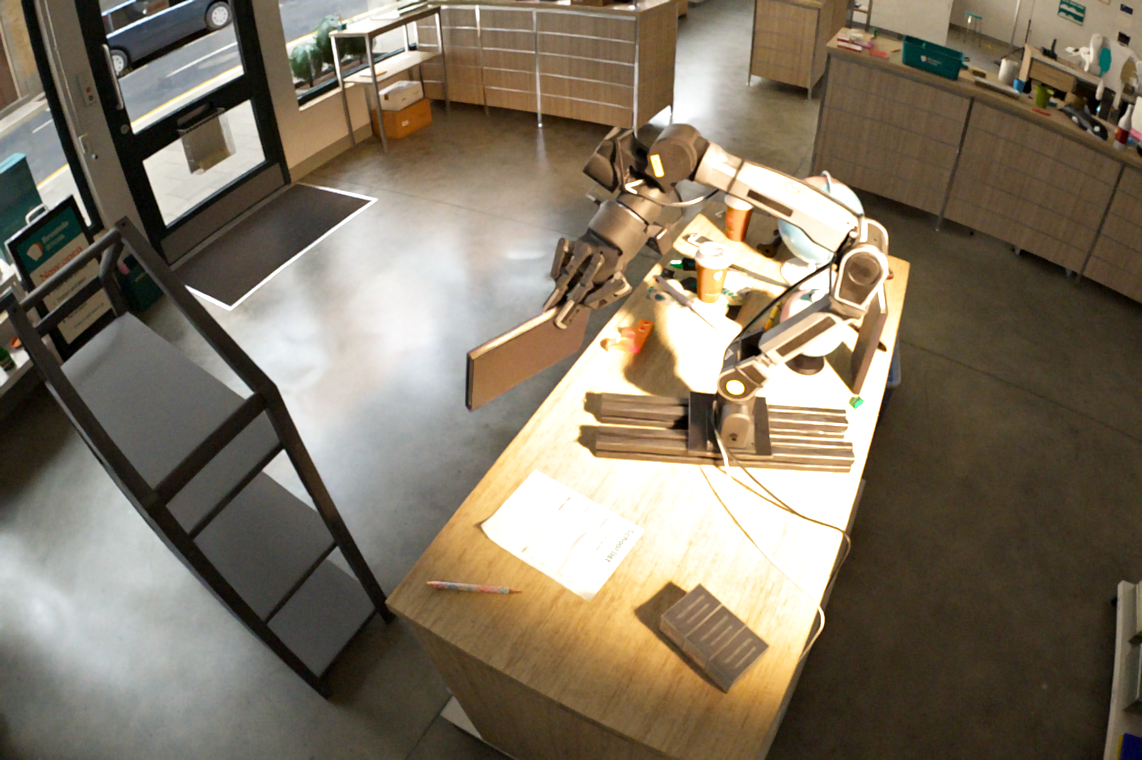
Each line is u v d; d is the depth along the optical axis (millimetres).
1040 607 1759
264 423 1293
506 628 872
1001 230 3189
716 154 749
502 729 1227
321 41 4169
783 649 835
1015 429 2334
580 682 814
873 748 1517
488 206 3572
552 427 1136
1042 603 1768
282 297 3035
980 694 1581
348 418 2448
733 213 1488
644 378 1217
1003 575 1868
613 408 1109
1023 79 4326
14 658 1571
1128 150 2482
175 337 2852
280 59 3434
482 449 2335
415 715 1641
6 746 1315
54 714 1459
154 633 1749
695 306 1345
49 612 1739
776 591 901
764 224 1611
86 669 1609
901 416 2406
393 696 1680
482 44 4142
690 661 831
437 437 2377
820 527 976
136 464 1207
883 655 1722
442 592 912
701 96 4878
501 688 948
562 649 849
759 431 1059
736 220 1499
